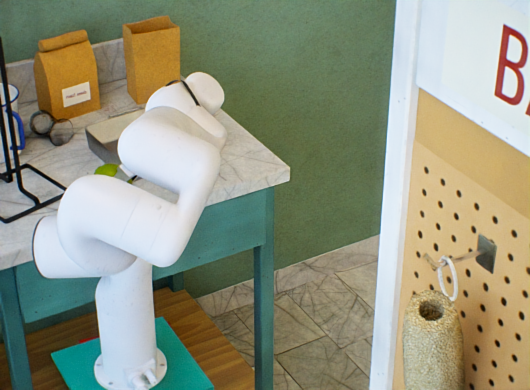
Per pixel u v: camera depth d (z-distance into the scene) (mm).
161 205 1396
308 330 2993
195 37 2568
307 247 3115
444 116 982
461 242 1013
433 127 1002
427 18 953
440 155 1004
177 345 1905
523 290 949
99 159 2184
